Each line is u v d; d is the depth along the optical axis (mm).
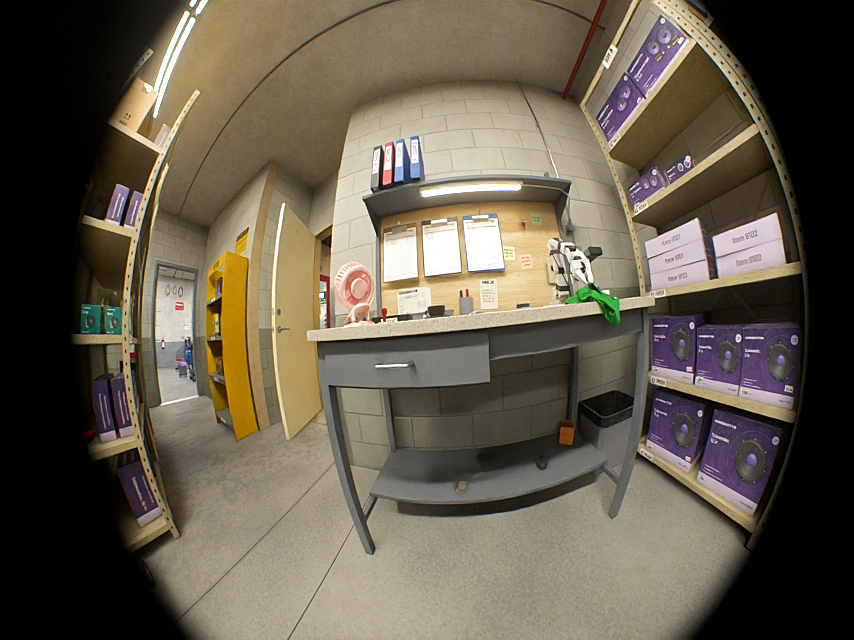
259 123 840
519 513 635
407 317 864
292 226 1508
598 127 895
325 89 923
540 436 971
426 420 1048
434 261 1004
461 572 402
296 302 1667
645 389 383
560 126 1012
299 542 401
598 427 683
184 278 2928
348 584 303
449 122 1105
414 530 621
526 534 508
